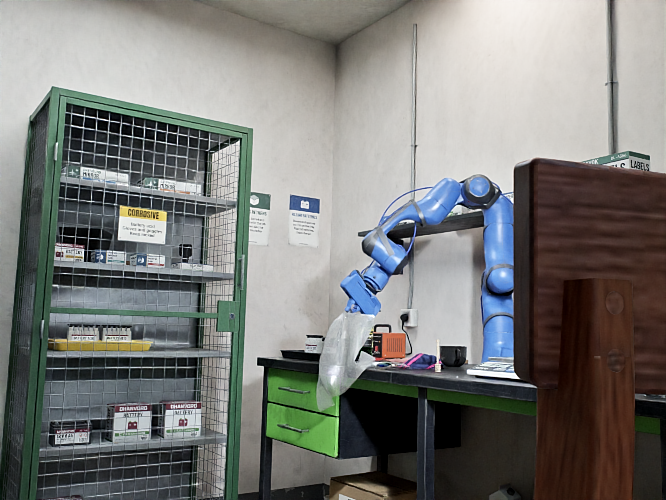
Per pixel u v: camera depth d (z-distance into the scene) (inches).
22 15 121.43
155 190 114.24
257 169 146.35
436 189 95.40
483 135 118.03
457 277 120.26
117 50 130.85
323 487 149.21
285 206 149.61
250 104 146.68
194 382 133.63
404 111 137.16
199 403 118.06
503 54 115.77
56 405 118.86
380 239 95.12
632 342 11.07
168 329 131.58
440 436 109.90
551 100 106.34
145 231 111.04
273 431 113.72
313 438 103.36
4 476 112.14
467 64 122.98
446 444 110.50
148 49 134.46
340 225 152.92
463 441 115.54
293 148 152.07
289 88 152.79
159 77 135.29
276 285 146.66
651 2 93.44
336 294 151.79
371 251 95.24
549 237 11.59
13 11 120.62
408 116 135.93
